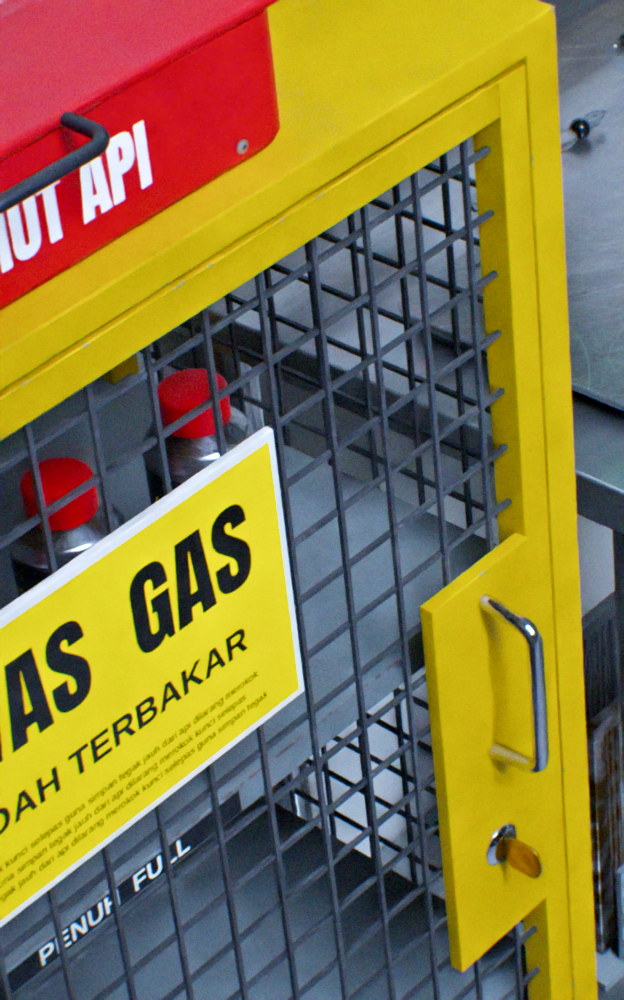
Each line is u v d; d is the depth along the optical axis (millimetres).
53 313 1305
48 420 1924
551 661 1752
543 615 1725
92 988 1988
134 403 1931
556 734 1789
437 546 1774
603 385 1798
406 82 1453
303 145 1410
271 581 1504
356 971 1979
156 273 1343
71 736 1424
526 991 1961
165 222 1361
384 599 1605
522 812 1789
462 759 1710
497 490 1672
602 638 2319
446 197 1637
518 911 1832
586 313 1866
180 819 1593
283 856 2078
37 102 1293
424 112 1454
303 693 1671
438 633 1639
